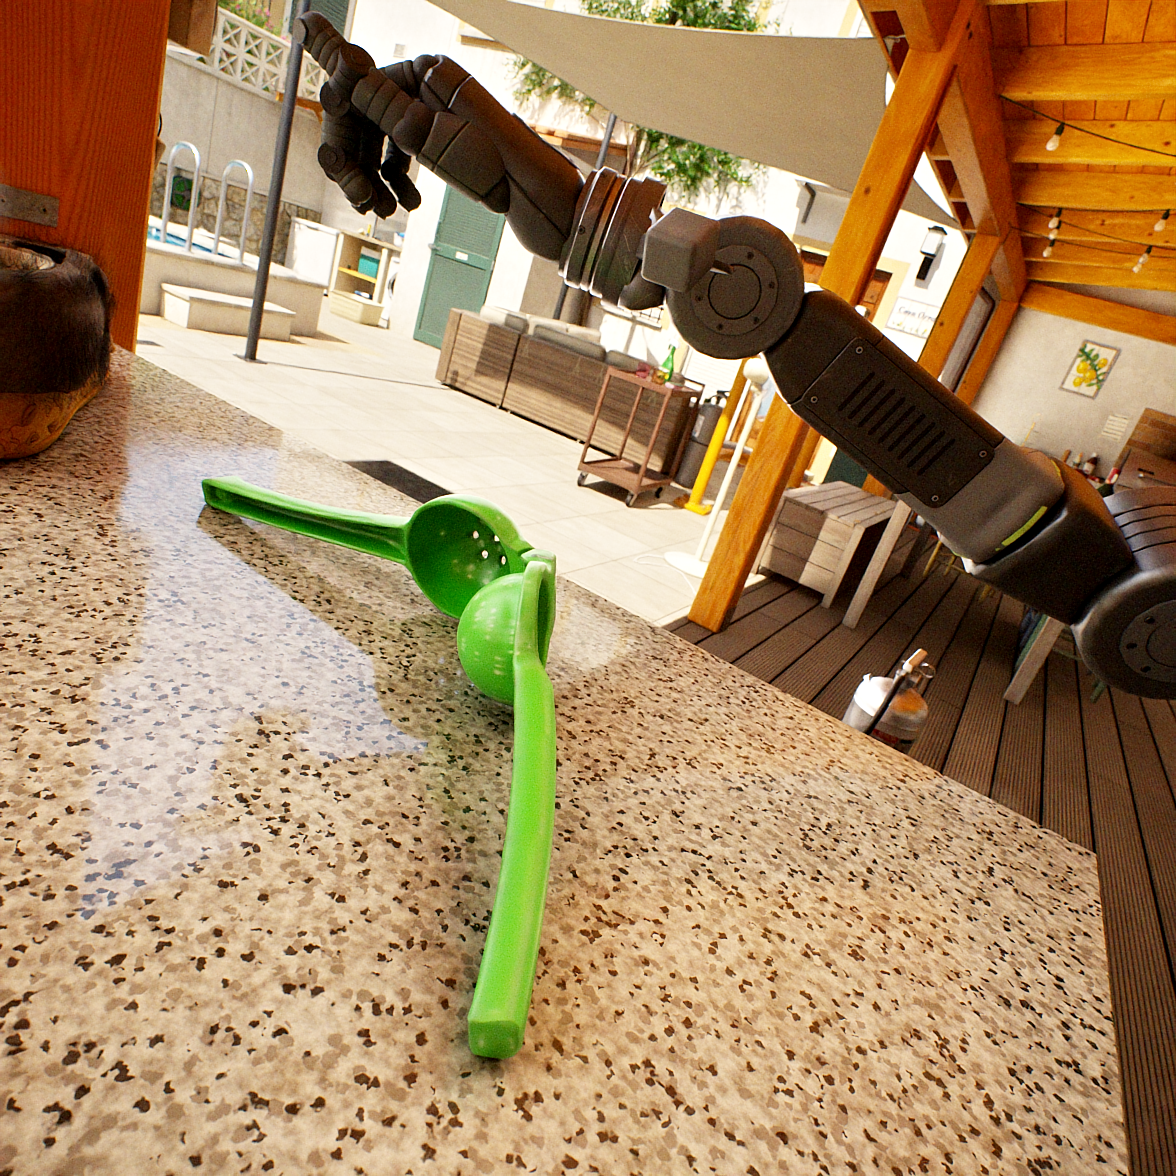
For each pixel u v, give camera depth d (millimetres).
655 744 320
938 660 3717
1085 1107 210
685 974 212
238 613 317
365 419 4758
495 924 184
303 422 4264
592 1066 178
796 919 246
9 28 591
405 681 307
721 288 382
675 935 224
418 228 8837
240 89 9553
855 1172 173
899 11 2270
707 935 228
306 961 181
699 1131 171
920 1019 222
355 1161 146
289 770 240
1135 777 3075
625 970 207
